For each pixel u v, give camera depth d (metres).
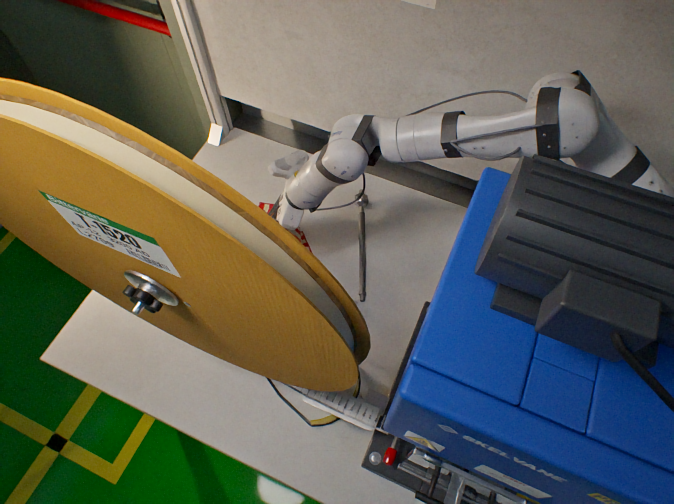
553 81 0.633
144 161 0.402
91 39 1.591
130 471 1.699
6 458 1.722
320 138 1.479
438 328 0.519
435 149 0.696
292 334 0.551
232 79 1.134
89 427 1.772
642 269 0.415
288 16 0.915
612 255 0.420
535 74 0.799
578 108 0.589
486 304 0.532
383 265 1.122
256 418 0.956
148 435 1.757
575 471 0.451
